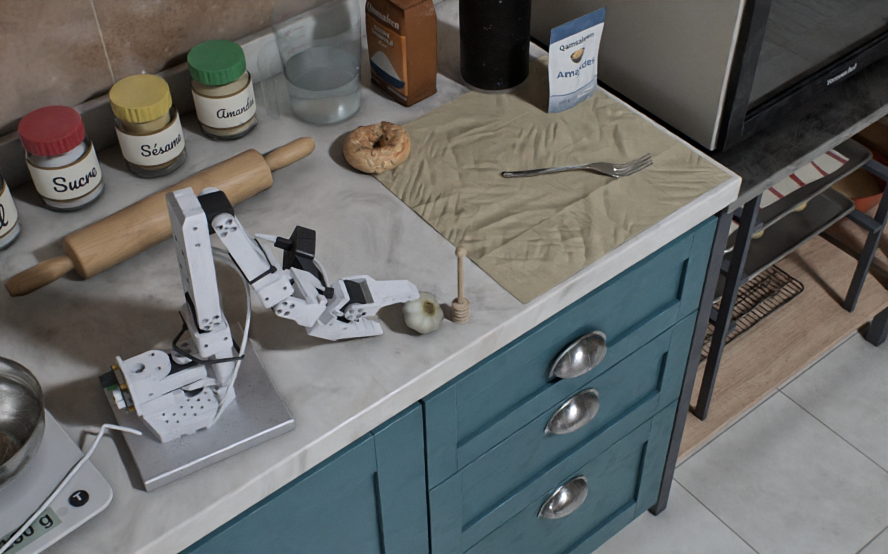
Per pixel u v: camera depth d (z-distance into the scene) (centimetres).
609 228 137.3
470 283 131.2
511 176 144.2
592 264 133.2
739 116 153.1
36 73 139.5
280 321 127.3
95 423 117.5
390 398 119.8
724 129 153.6
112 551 106.7
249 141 150.9
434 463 139.1
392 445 130.0
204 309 106.5
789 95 159.3
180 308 129.0
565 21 169.9
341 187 143.9
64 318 128.2
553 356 145.1
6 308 129.5
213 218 101.2
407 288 119.9
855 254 258.9
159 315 128.3
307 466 116.9
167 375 111.9
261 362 121.0
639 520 209.5
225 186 137.4
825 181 197.8
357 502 133.8
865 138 260.5
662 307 157.8
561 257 133.8
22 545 105.3
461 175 144.9
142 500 110.7
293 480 122.1
